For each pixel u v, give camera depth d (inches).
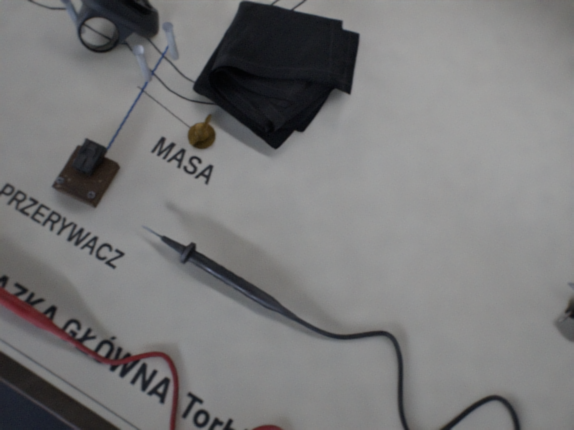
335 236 16.66
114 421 15.12
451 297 16.24
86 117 17.54
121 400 15.26
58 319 15.82
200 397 15.32
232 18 18.66
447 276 16.41
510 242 16.74
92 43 18.27
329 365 15.63
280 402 15.33
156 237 16.53
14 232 16.48
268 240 16.58
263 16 17.70
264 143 17.45
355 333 15.82
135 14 17.17
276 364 15.60
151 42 18.33
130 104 17.71
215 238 16.56
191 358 15.60
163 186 16.98
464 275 16.43
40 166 17.06
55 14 18.52
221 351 15.66
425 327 15.98
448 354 15.79
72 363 15.50
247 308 16.01
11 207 16.69
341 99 17.93
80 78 17.91
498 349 15.87
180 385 15.40
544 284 16.41
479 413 15.39
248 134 17.52
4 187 16.85
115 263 16.29
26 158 17.12
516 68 18.37
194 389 15.37
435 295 16.24
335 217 16.83
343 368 15.62
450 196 17.10
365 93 18.01
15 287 16.04
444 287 16.32
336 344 15.79
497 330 16.01
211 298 16.06
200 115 17.66
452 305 16.18
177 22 18.56
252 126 17.12
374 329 15.93
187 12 18.68
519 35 18.71
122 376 15.43
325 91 17.71
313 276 16.31
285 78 17.31
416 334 15.92
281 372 15.55
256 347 15.71
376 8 18.89
